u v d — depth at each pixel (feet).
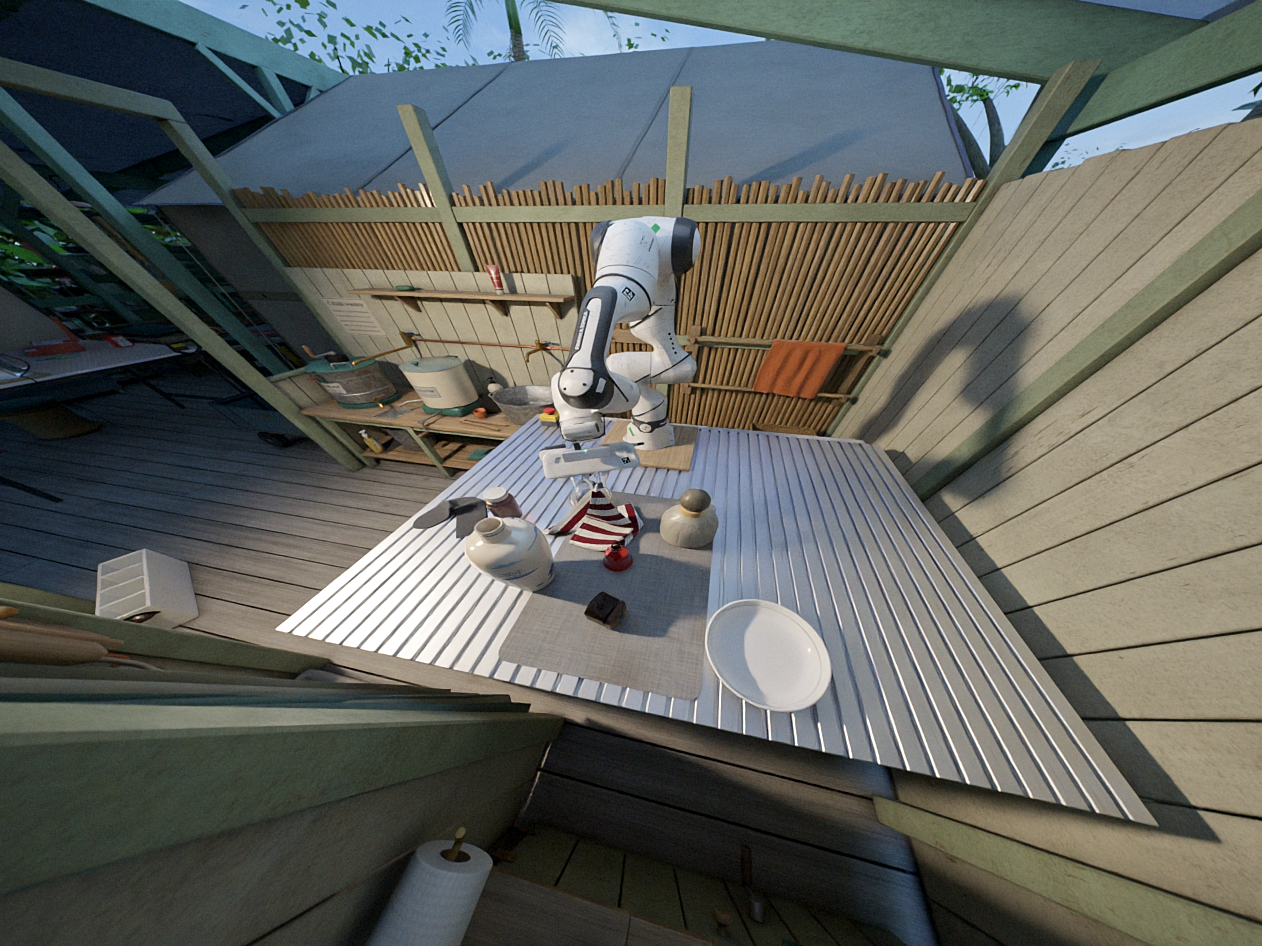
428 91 7.433
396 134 6.409
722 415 6.402
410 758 1.217
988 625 1.923
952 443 3.172
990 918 2.032
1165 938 1.342
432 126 6.286
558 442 3.680
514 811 2.785
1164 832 1.457
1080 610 1.920
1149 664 1.609
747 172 4.515
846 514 2.722
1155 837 1.479
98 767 0.507
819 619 1.950
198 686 1.179
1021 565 2.300
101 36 6.451
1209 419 1.587
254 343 7.939
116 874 0.601
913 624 1.924
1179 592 1.564
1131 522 1.784
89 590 4.843
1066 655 1.949
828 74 5.909
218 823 0.675
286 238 5.215
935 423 3.466
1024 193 2.966
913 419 3.847
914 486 3.438
